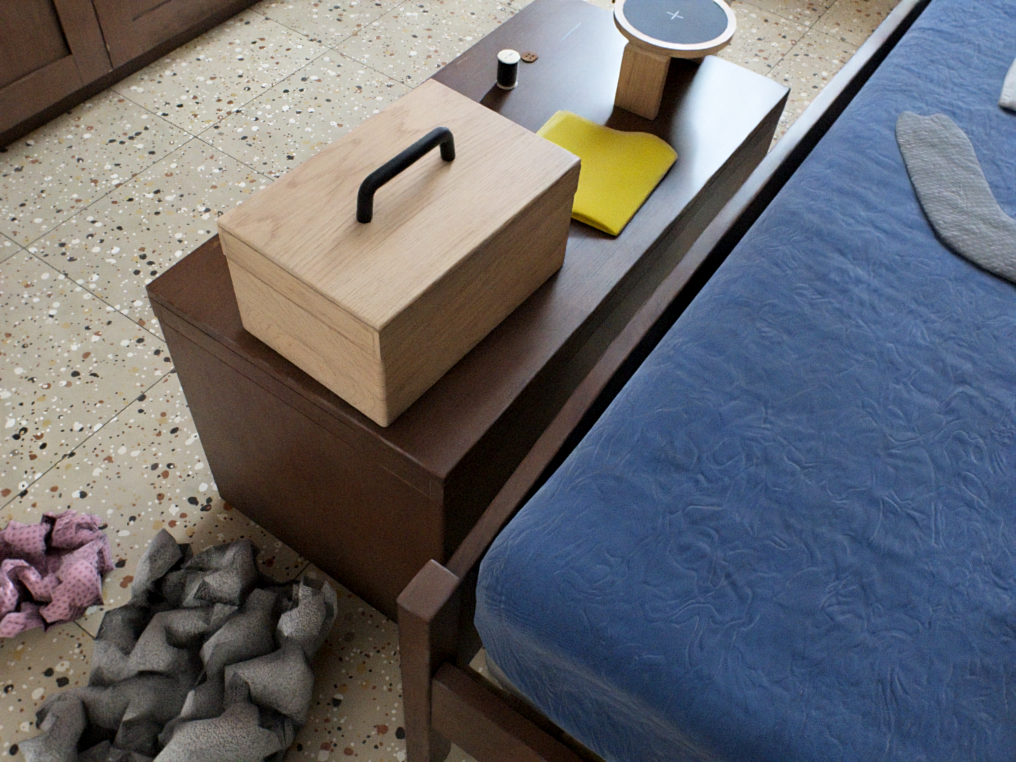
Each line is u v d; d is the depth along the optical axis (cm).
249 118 185.7
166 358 147.4
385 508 98.5
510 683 83.1
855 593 72.2
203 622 111.6
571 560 71.9
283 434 102.0
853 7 226.8
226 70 195.0
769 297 90.8
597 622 69.1
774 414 82.3
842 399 84.0
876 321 90.2
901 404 84.1
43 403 140.6
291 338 88.9
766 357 86.2
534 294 100.7
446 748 109.2
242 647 110.1
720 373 84.5
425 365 88.0
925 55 119.3
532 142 92.9
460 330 90.3
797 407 83.0
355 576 119.5
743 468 78.6
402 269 81.0
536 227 91.9
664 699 66.4
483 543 78.8
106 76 186.8
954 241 97.1
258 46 201.0
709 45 114.7
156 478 133.9
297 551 127.3
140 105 186.0
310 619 109.9
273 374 92.9
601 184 110.4
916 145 106.6
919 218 100.0
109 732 107.5
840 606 71.4
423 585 74.7
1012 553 75.3
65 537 123.1
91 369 145.1
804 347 87.4
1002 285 94.5
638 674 67.1
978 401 84.9
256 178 174.8
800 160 114.1
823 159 105.0
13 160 173.6
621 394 83.4
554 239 97.3
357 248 82.2
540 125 119.0
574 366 104.7
